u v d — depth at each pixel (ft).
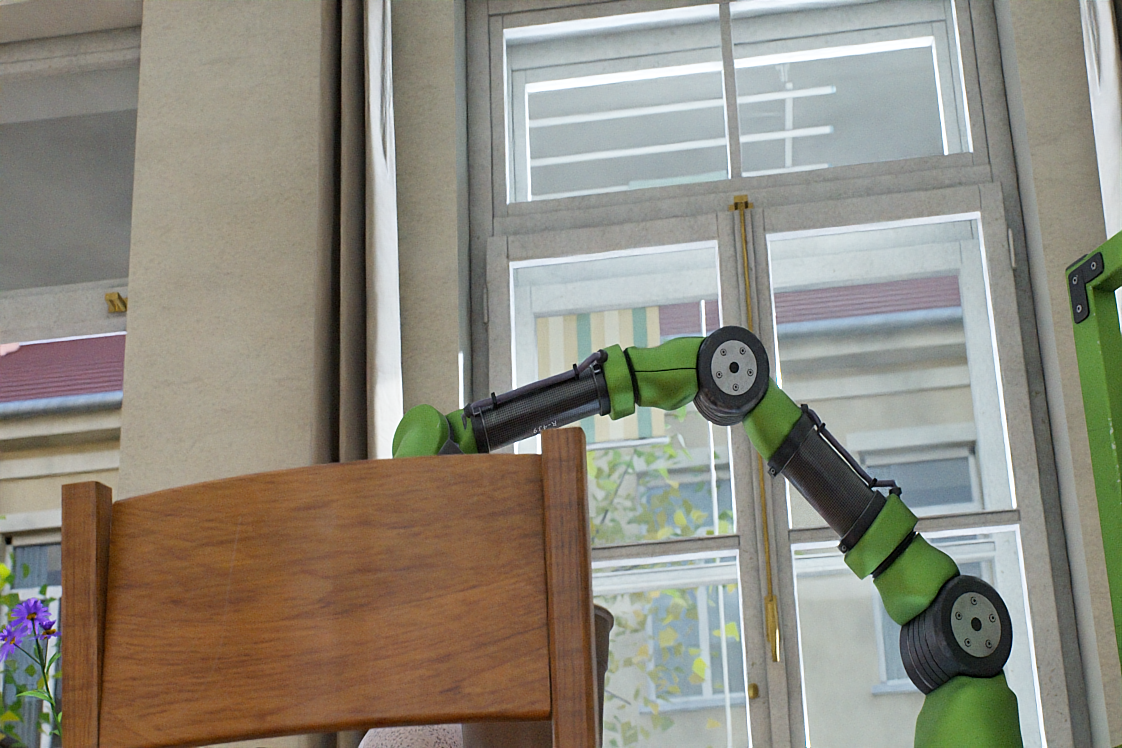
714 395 5.555
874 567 5.516
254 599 3.727
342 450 11.075
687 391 5.576
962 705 5.333
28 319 13.009
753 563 11.695
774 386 5.624
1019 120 12.296
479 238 12.881
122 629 3.813
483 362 12.556
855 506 5.549
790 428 5.574
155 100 12.996
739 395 5.560
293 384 12.106
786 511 11.787
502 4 13.509
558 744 3.601
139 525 3.877
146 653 3.768
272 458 11.946
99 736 3.755
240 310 12.343
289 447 11.957
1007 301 12.069
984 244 12.237
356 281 11.615
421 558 3.708
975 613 5.459
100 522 3.867
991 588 5.509
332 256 11.750
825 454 5.581
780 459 5.583
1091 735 11.219
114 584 3.858
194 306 12.399
